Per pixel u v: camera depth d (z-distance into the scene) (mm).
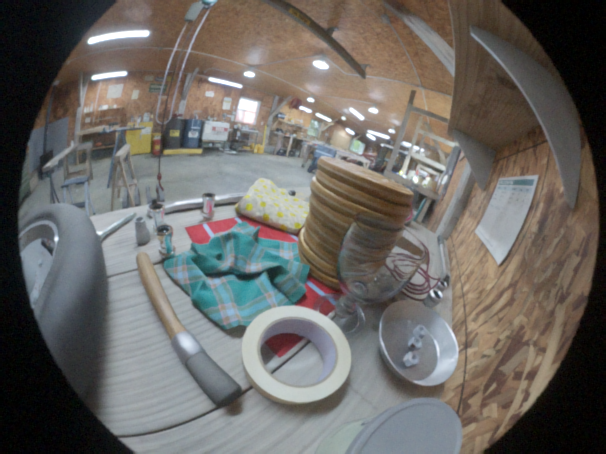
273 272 265
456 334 232
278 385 107
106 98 1737
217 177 3129
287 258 326
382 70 1974
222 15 975
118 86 1866
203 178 2902
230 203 459
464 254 448
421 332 198
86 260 80
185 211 358
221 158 4574
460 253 492
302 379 144
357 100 4162
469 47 101
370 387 142
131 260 187
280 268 259
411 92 2184
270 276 263
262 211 402
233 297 202
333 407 116
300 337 194
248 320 186
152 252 223
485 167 449
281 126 7287
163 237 205
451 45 701
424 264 454
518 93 93
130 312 125
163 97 3293
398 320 235
